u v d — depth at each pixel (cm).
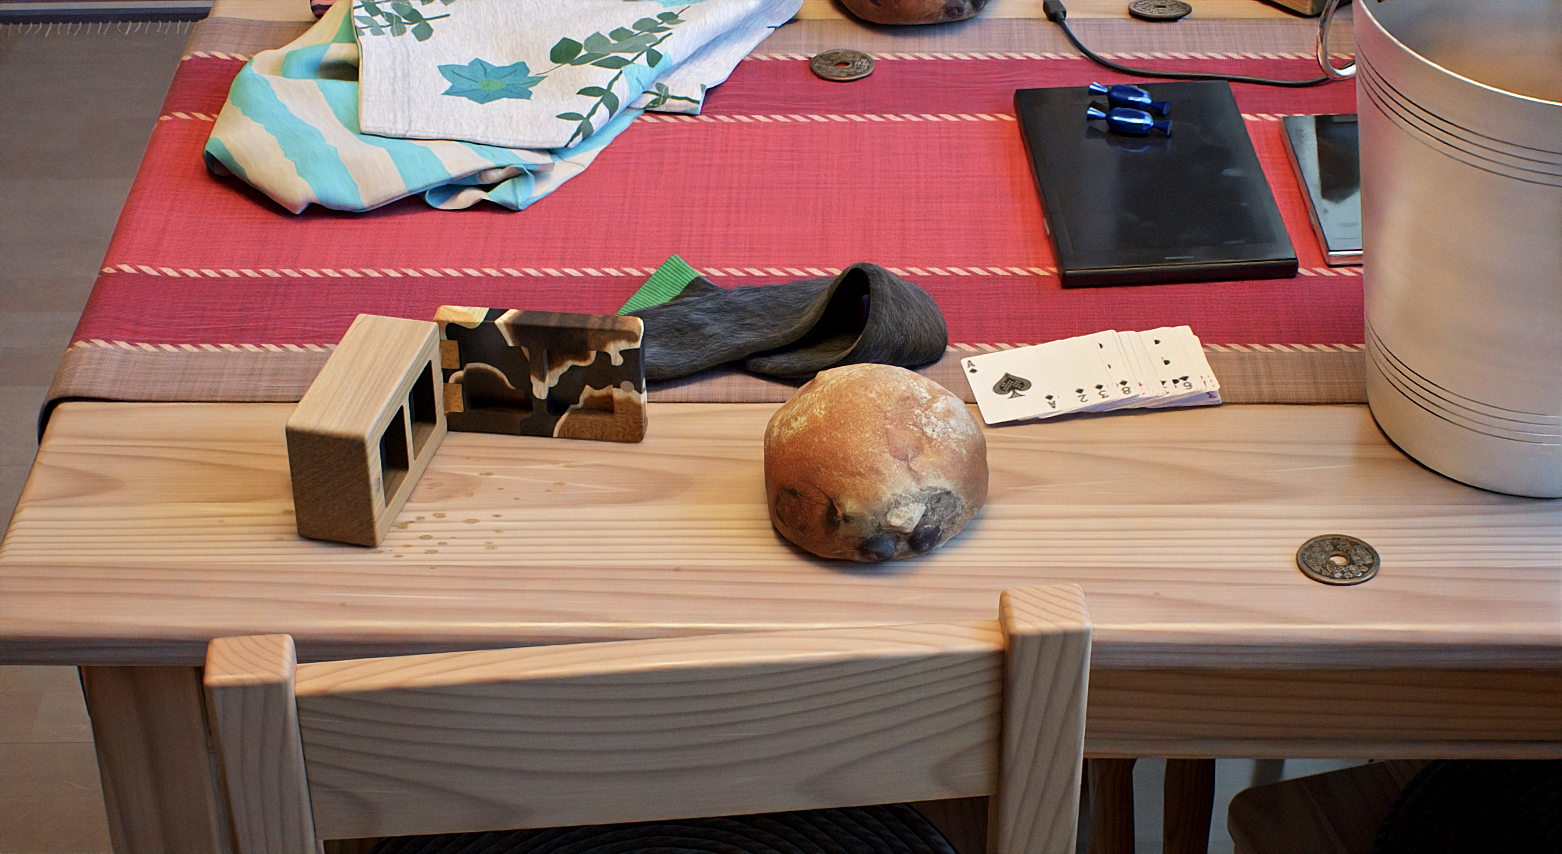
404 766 120.5
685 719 119.5
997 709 121.9
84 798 244.3
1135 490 143.7
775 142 170.9
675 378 150.9
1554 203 131.2
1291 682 142.3
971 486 139.5
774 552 140.2
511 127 169.3
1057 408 148.2
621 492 144.2
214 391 151.3
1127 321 155.4
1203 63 177.7
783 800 122.9
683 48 175.4
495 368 147.1
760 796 122.6
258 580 139.0
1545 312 135.2
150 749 145.0
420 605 137.4
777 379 151.4
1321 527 141.1
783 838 167.6
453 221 164.4
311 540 141.5
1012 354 152.3
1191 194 163.3
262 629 136.5
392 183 164.3
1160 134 168.6
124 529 142.4
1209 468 145.0
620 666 117.8
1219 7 183.7
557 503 143.5
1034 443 146.9
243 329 156.0
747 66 178.2
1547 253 133.1
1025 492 143.7
